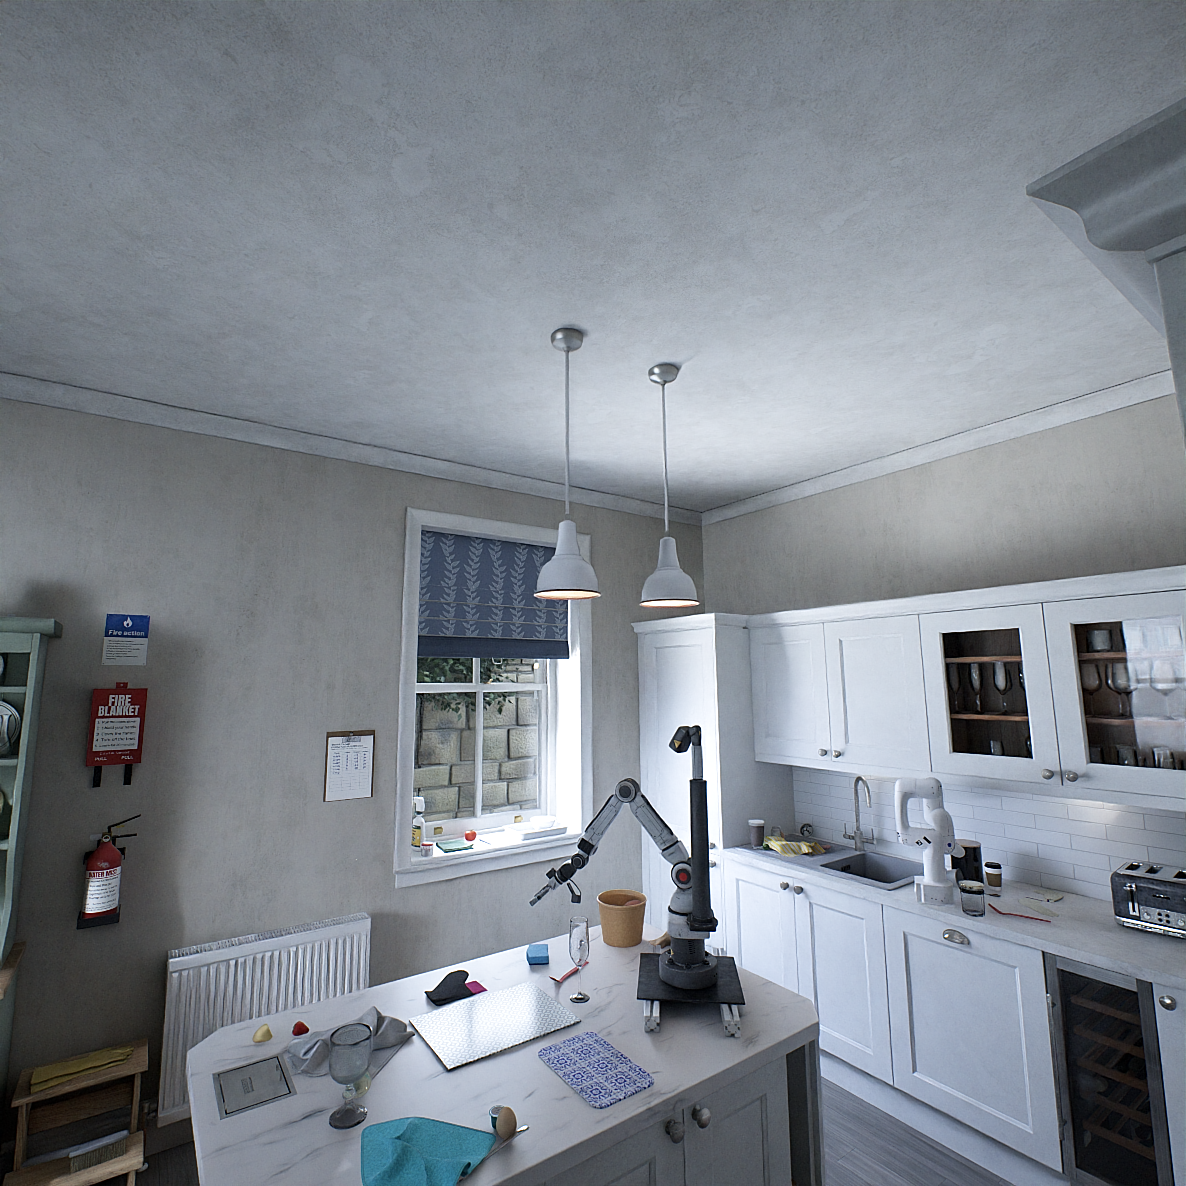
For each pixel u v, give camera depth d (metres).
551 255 1.795
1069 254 1.793
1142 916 2.232
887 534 3.464
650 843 3.901
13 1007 2.222
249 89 1.276
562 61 1.226
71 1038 2.342
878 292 1.974
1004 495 2.994
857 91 1.292
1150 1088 1.927
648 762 3.978
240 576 2.877
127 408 2.687
